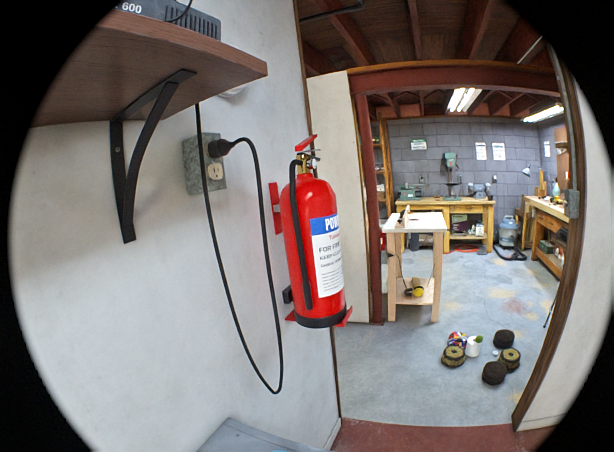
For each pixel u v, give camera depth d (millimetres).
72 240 248
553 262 2281
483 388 1293
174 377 396
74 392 211
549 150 2785
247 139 400
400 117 4025
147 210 371
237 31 527
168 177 408
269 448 420
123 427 269
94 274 280
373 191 2040
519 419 865
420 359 1750
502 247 3664
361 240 2168
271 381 693
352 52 1908
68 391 202
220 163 458
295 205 609
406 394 1445
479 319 2048
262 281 677
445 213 3689
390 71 1742
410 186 3934
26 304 172
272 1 655
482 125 3486
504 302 2193
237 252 588
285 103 775
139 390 321
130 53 145
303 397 880
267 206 700
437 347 1837
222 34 480
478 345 1588
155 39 141
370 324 2329
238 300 586
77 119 223
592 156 524
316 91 1961
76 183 250
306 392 904
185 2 353
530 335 1604
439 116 3764
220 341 522
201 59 206
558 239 867
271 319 710
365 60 1625
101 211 292
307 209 627
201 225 487
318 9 1189
